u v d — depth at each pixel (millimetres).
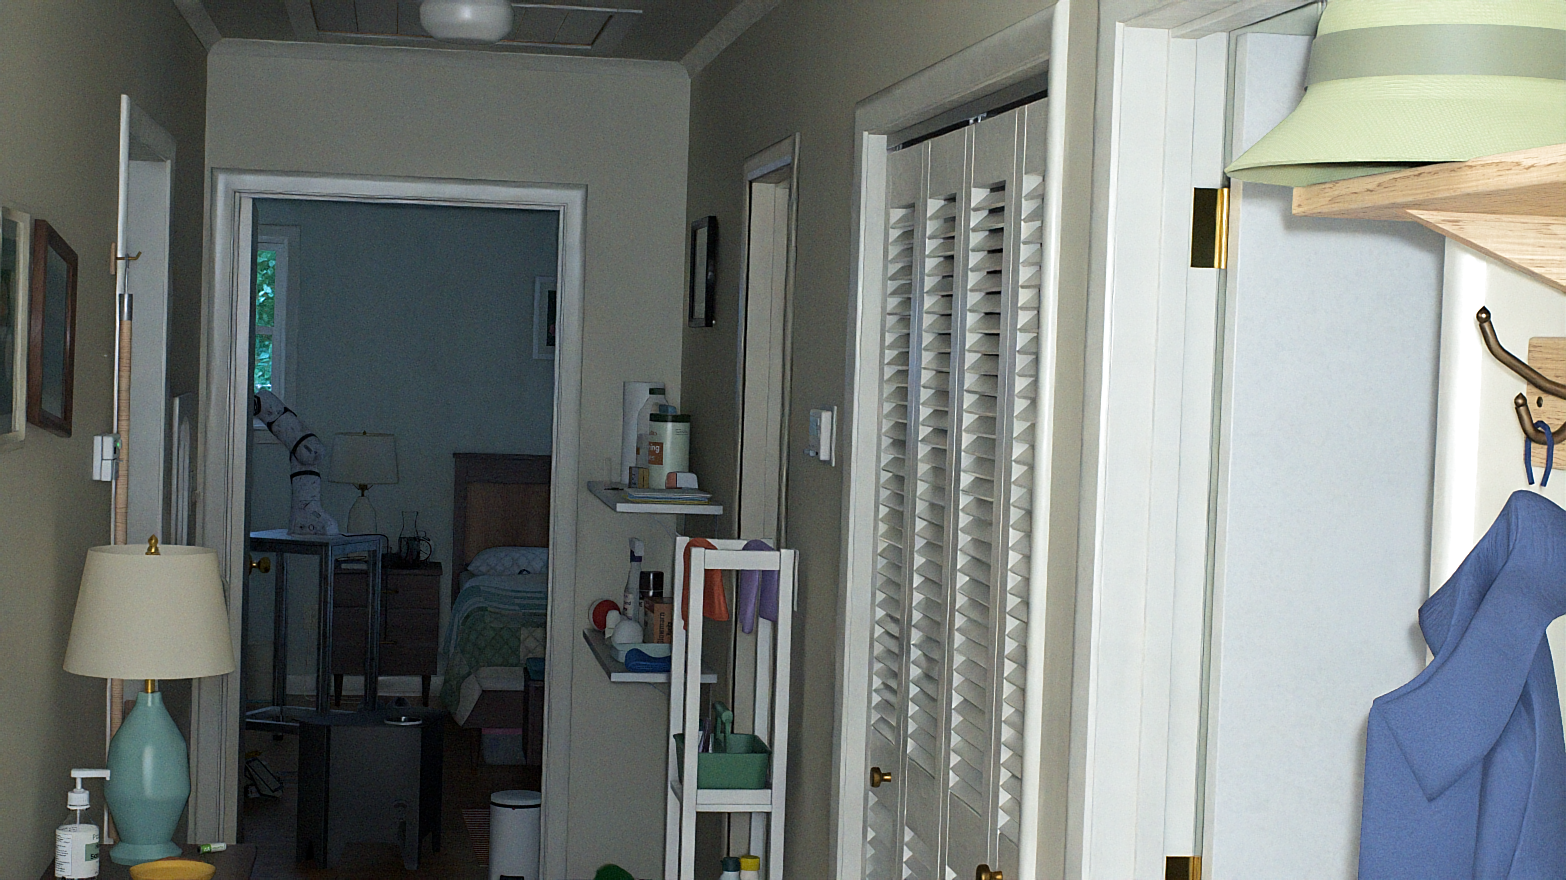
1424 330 2807
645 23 6086
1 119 3290
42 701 3840
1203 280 2800
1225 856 2793
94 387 4395
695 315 6519
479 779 9288
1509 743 1606
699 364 6547
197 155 6486
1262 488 2780
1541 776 1567
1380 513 2808
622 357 6939
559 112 6879
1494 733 1605
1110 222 2785
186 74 6088
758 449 5690
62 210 3912
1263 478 2779
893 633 4101
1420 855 1633
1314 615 2799
